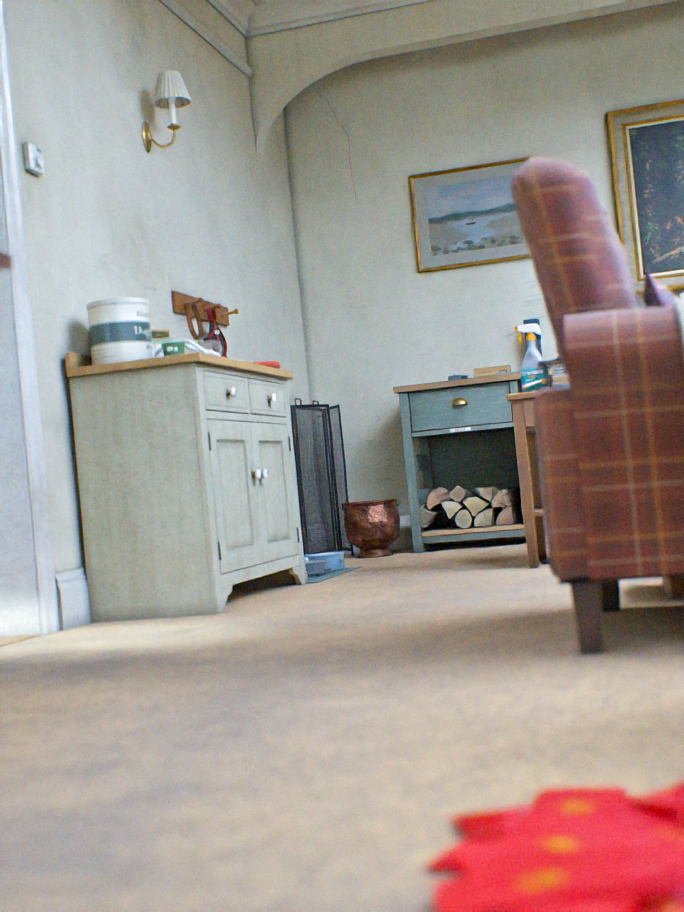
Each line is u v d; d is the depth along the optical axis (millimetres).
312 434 5993
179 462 3797
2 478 3648
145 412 3828
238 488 4045
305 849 1219
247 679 2376
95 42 4374
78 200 4126
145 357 3920
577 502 2257
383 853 1182
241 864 1190
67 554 3818
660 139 5995
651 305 2447
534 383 4582
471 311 6264
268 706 2054
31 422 3659
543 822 1176
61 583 3738
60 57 4101
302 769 1569
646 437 2221
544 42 6164
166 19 5049
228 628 3317
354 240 6430
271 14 5947
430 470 6257
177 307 4816
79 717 2121
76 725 2045
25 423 3637
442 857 1125
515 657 2336
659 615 2752
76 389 3892
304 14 5915
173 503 3803
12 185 3686
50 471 3767
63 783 1618
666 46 6006
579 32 6118
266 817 1353
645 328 2194
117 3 4591
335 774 1525
